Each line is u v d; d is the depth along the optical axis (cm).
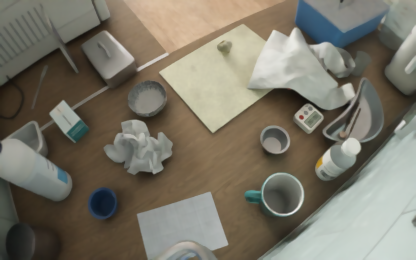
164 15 218.1
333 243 23.1
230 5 223.5
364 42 78.9
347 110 60.6
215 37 78.5
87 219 53.6
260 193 47.6
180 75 71.0
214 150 61.2
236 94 67.9
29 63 73.1
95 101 68.2
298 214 54.1
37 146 61.6
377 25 79.0
